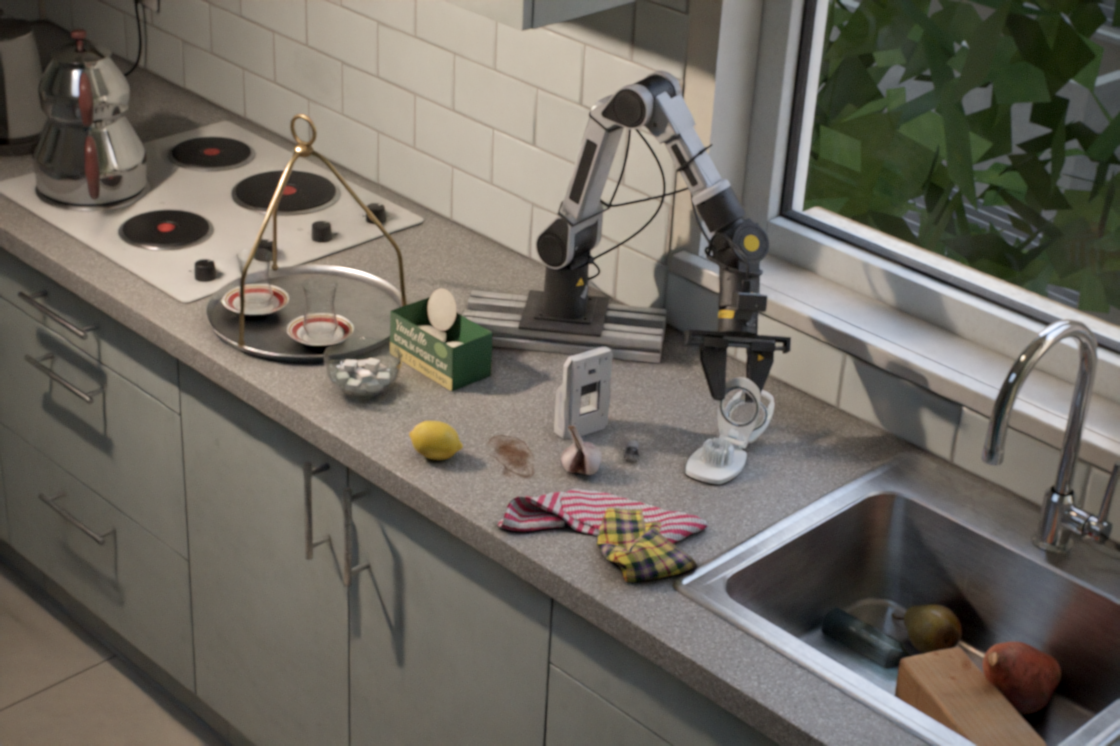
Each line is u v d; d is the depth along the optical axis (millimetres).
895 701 2240
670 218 2973
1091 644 2485
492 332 2957
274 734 3215
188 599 3290
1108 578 2482
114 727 3533
